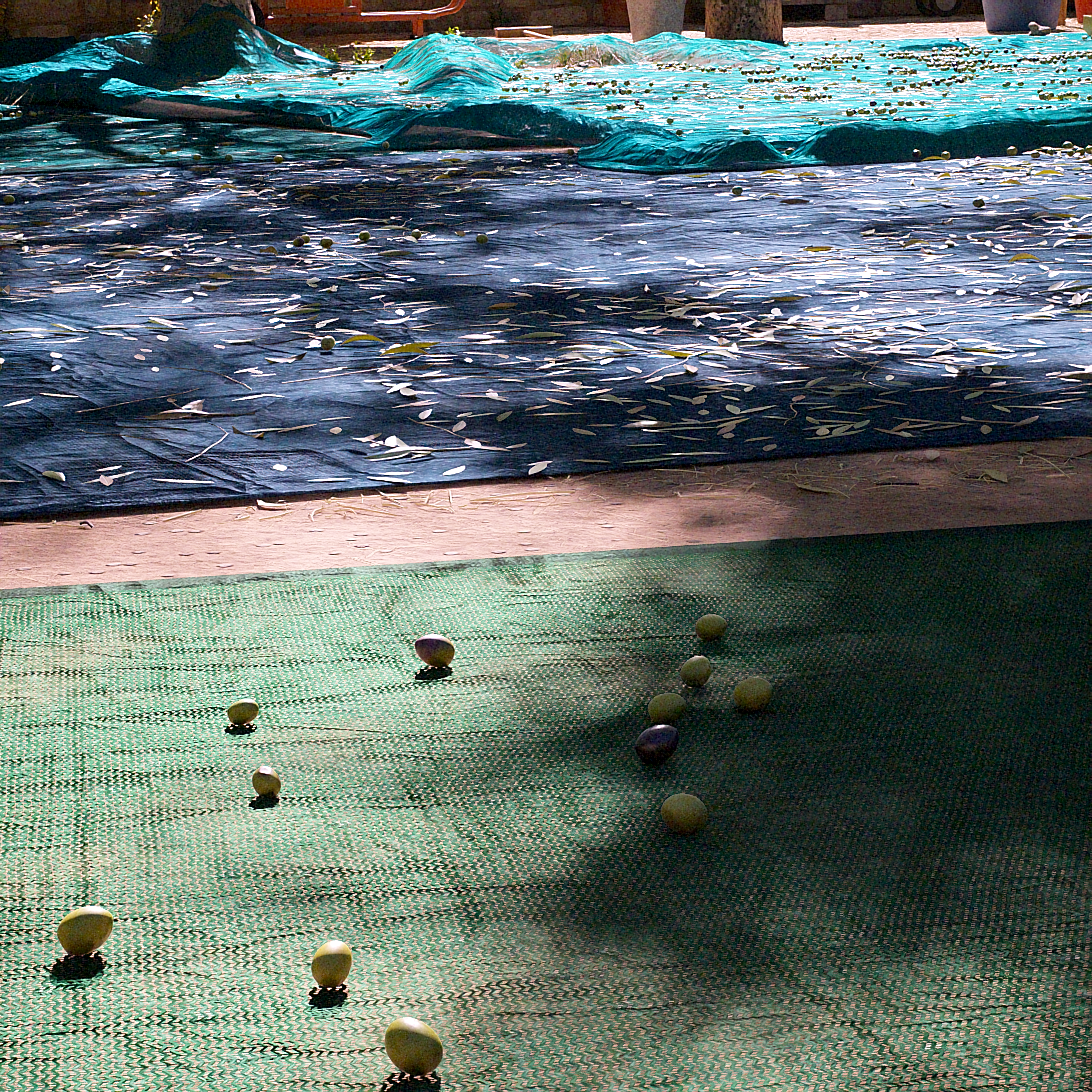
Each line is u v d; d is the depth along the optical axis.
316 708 1.580
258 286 3.652
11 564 1.993
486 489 2.221
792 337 3.020
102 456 2.405
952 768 1.420
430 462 2.327
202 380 2.830
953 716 1.516
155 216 4.731
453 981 1.144
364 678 1.634
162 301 3.514
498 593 1.846
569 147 6.185
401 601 1.828
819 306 3.275
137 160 6.110
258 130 7.049
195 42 11.041
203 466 2.343
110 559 1.999
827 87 8.219
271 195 5.093
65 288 3.691
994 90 7.968
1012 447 2.337
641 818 1.361
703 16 16.978
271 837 1.346
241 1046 1.082
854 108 7.292
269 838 1.345
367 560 1.970
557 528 2.064
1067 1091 1.017
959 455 2.305
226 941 1.199
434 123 6.246
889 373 2.737
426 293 3.516
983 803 1.364
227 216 4.692
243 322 3.282
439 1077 1.046
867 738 1.479
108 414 2.632
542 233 4.241
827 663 1.637
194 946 1.194
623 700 1.569
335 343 3.078
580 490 2.204
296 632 1.751
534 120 6.255
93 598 1.859
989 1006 1.103
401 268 3.813
